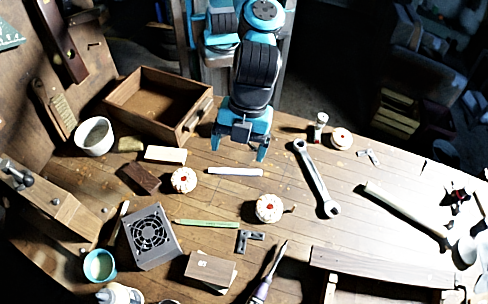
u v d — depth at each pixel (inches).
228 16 29.12
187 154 29.02
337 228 23.88
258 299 19.16
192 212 25.01
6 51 18.30
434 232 22.35
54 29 21.18
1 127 19.42
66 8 22.28
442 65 62.60
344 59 99.79
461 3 95.17
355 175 27.36
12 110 21.38
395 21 65.11
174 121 31.46
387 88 75.37
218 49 32.83
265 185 26.75
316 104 83.00
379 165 28.11
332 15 126.28
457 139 75.43
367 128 77.22
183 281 21.14
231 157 28.78
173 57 93.83
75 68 25.79
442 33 75.95
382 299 19.54
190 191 26.34
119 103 32.70
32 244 22.16
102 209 23.97
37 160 26.71
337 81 90.65
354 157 28.78
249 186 26.70
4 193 22.44
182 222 24.09
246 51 13.71
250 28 14.12
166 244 20.64
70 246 21.55
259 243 23.22
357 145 29.82
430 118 75.59
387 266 19.53
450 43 118.21
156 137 30.03
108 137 28.18
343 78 91.91
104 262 21.11
